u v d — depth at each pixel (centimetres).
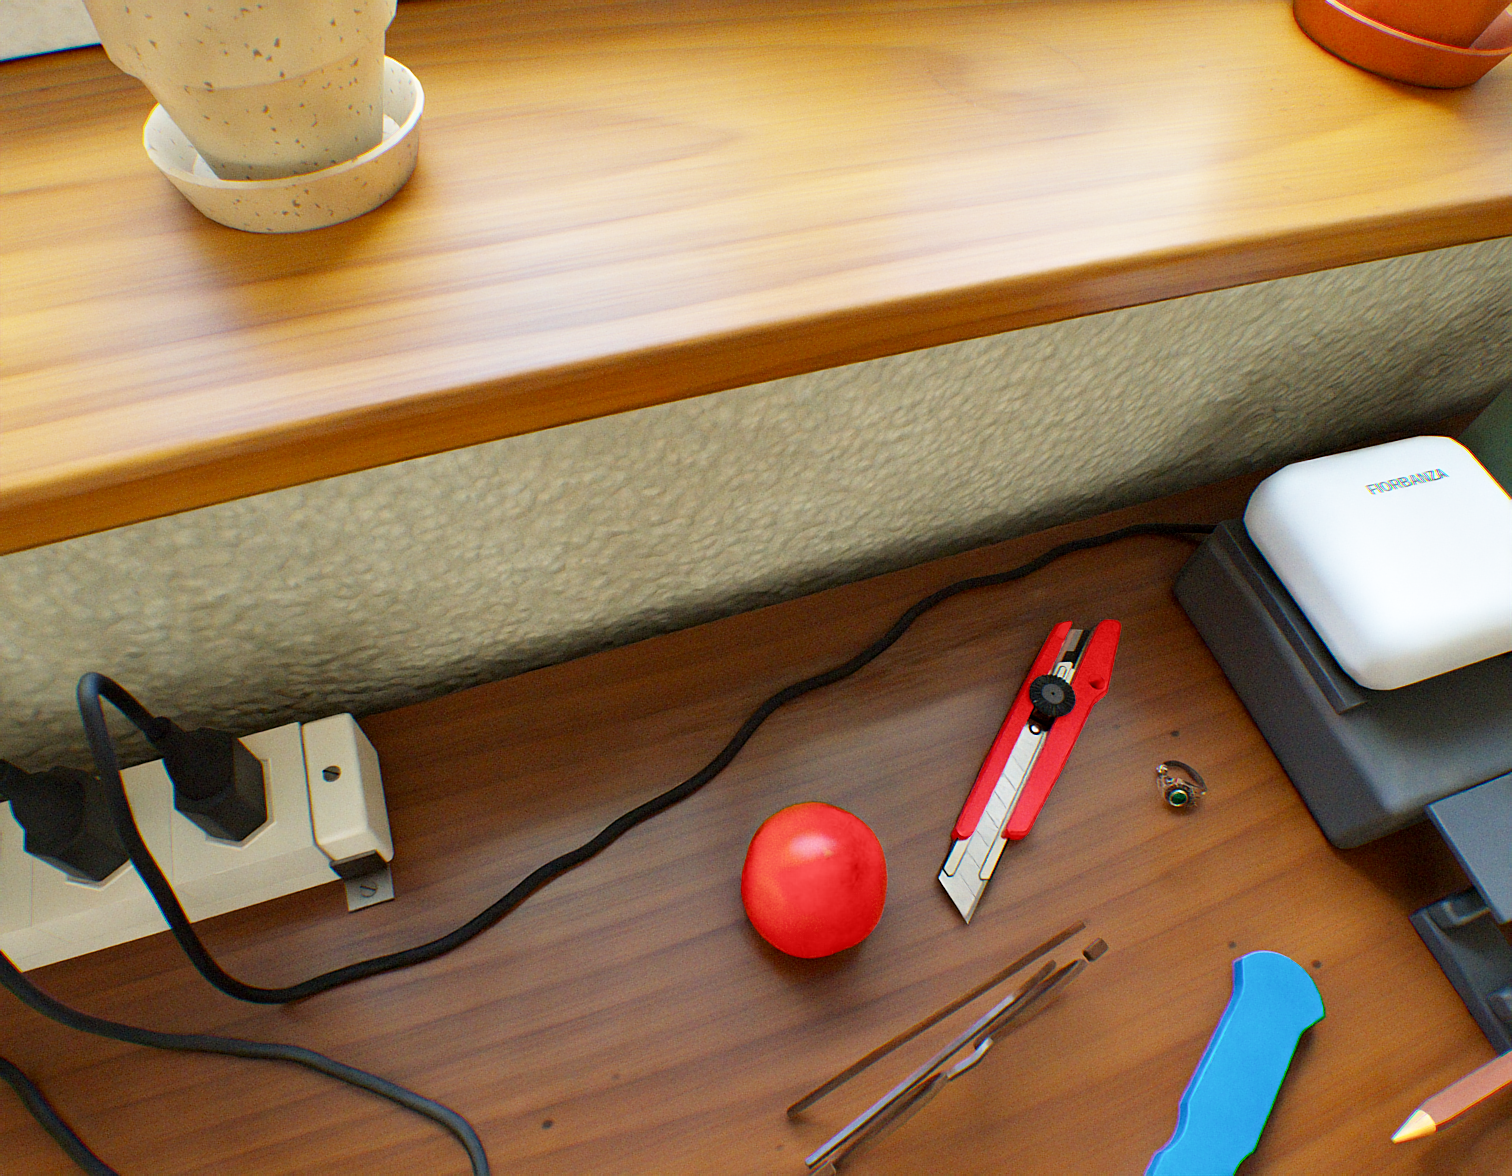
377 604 37.0
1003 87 37.4
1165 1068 33.5
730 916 35.8
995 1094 32.8
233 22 23.3
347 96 27.3
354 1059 32.2
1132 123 36.5
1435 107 39.8
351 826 32.9
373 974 33.8
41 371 25.5
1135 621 44.7
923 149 34.2
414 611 38.3
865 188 32.5
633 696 40.9
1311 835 39.0
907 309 29.5
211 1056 31.8
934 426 40.4
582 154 32.7
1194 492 49.6
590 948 34.9
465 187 31.2
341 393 25.6
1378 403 54.4
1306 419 52.7
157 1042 31.3
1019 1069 33.3
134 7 22.7
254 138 26.9
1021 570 45.3
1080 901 36.9
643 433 34.3
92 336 26.3
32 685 33.5
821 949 32.5
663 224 30.6
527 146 32.8
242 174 28.3
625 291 28.6
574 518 37.0
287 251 28.9
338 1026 32.7
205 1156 30.1
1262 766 40.7
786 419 36.5
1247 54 41.0
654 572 42.2
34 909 30.4
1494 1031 33.9
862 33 39.2
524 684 40.9
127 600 31.8
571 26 38.1
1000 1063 33.4
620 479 36.0
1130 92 38.0
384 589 36.4
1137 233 32.1
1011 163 34.1
